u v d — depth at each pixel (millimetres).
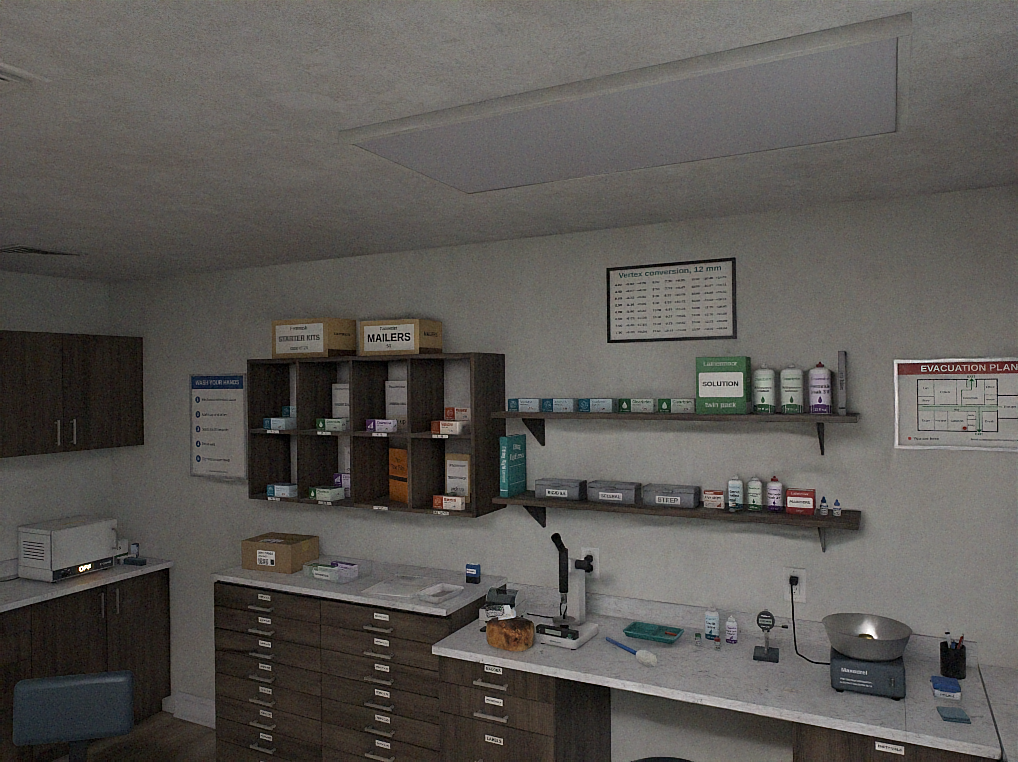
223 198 2420
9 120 1684
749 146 1855
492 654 2570
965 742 1918
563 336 3077
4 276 3888
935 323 2466
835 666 2219
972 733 1963
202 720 4040
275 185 2268
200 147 1894
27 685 2557
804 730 2132
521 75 1470
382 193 2381
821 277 2625
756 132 1749
